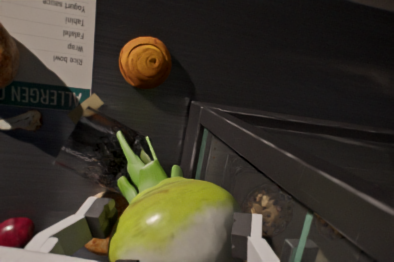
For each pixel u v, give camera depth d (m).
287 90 0.462
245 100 0.449
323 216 0.138
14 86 0.367
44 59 0.368
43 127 0.388
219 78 0.430
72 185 0.416
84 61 0.380
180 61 0.410
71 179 0.414
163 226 0.148
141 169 0.192
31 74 0.369
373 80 0.496
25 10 0.351
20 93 0.371
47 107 0.382
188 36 0.405
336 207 0.131
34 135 0.388
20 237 0.387
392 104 0.518
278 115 0.406
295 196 0.161
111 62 0.389
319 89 0.475
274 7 0.424
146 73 0.385
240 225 0.143
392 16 0.474
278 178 0.178
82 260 0.124
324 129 0.393
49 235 0.146
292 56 0.450
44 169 0.402
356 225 0.120
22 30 0.355
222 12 0.408
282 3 0.425
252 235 0.137
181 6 0.393
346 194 0.127
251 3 0.415
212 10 0.404
